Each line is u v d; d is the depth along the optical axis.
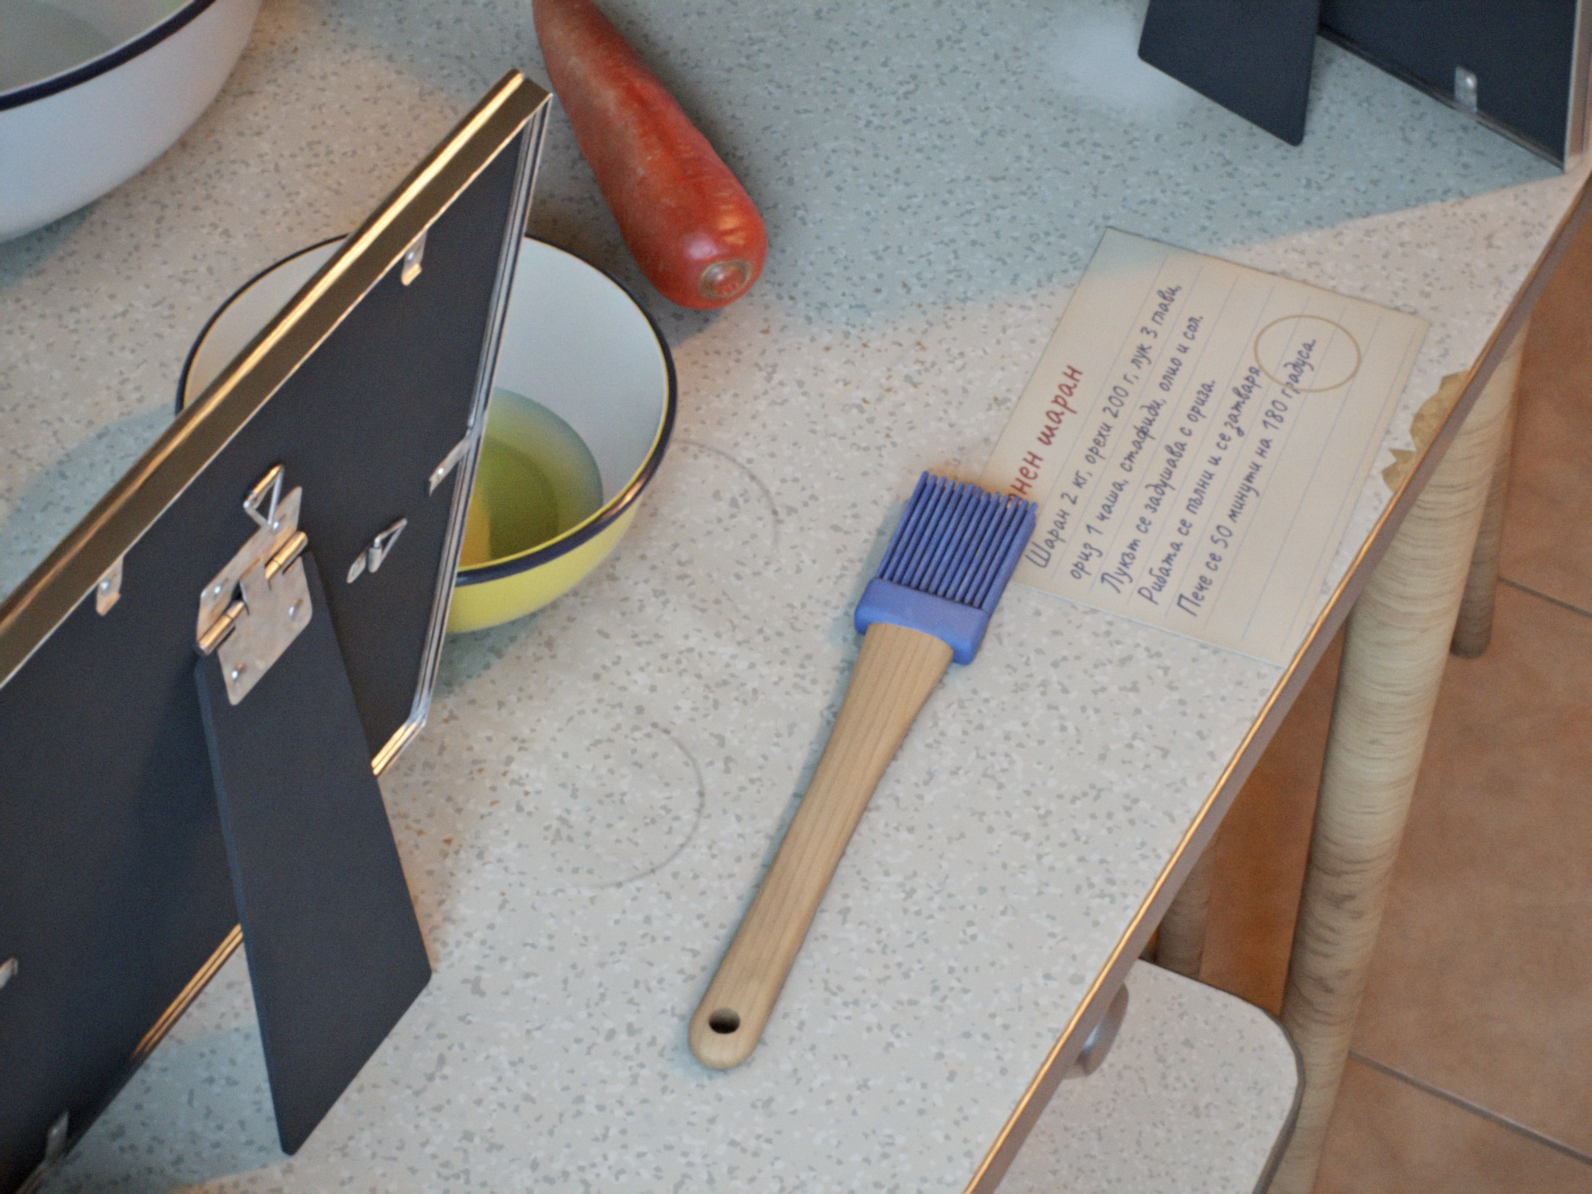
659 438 1.023
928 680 1.034
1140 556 1.076
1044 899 0.996
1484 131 1.200
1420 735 1.499
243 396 0.762
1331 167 1.187
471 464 0.937
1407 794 1.530
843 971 0.979
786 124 1.197
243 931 0.881
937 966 0.981
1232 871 1.940
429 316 0.847
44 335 1.130
